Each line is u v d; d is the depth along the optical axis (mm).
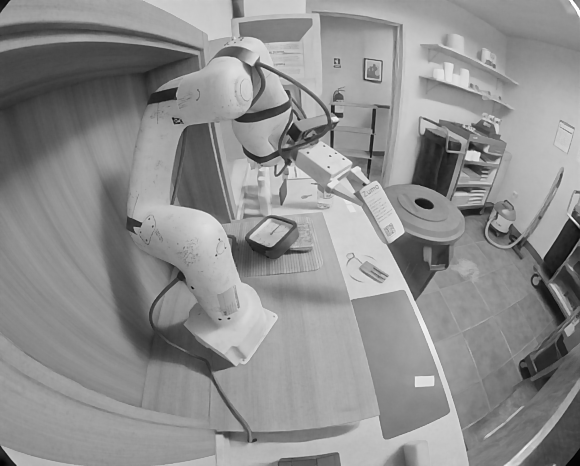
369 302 524
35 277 134
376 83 2812
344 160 425
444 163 1710
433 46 1216
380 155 3655
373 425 289
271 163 462
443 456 187
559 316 859
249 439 242
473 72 1438
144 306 390
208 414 273
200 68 395
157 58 275
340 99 2851
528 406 260
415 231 991
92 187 264
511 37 899
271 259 562
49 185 167
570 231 777
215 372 340
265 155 424
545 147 1131
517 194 1730
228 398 301
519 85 1189
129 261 365
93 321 230
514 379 710
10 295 87
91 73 173
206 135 508
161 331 401
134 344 320
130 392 253
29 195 131
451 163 1668
